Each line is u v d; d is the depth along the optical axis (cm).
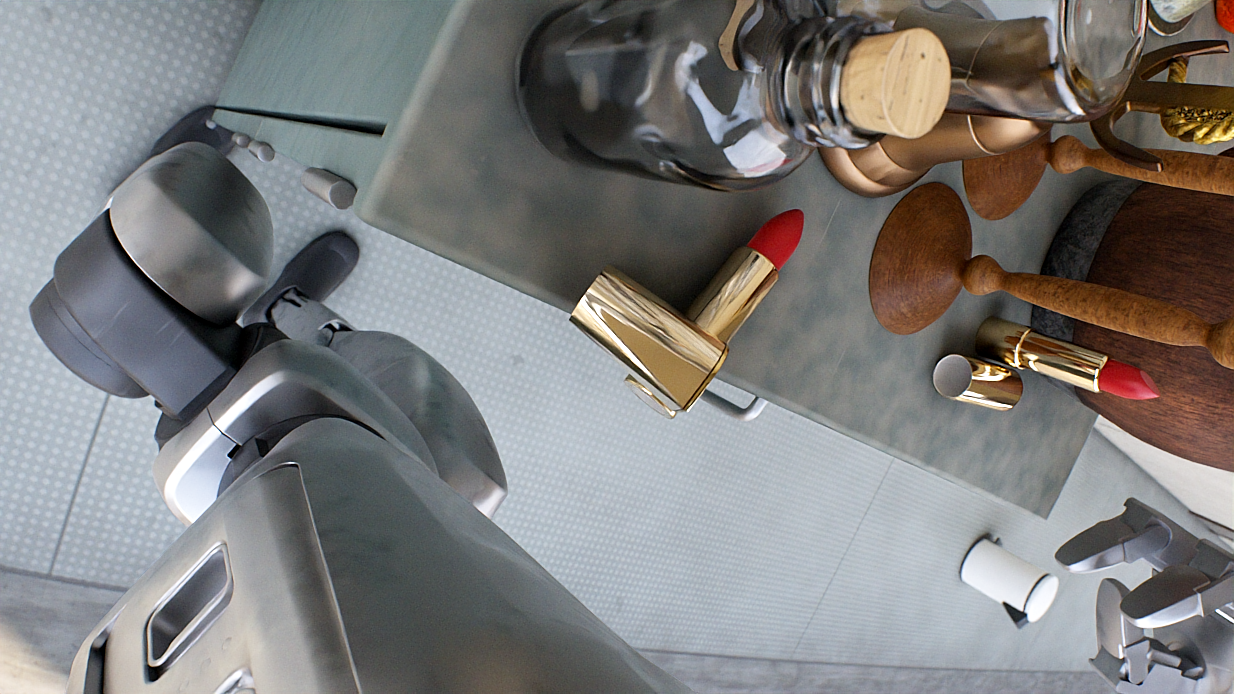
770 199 22.6
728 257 21.9
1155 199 29.2
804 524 190.8
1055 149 26.0
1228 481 238.2
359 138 22.0
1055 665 347.0
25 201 84.2
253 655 14.7
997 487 37.0
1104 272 29.7
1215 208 26.8
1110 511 318.0
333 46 30.5
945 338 30.1
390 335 68.1
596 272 20.0
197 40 89.3
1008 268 31.1
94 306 34.7
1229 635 33.0
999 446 35.7
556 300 19.7
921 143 21.3
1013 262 31.2
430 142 16.6
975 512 241.5
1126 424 31.3
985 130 19.7
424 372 57.7
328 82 28.4
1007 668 308.9
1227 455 27.5
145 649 17.4
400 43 21.2
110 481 99.8
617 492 152.3
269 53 53.1
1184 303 26.5
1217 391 26.1
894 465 205.0
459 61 16.4
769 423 171.0
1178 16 31.8
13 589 96.1
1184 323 19.5
